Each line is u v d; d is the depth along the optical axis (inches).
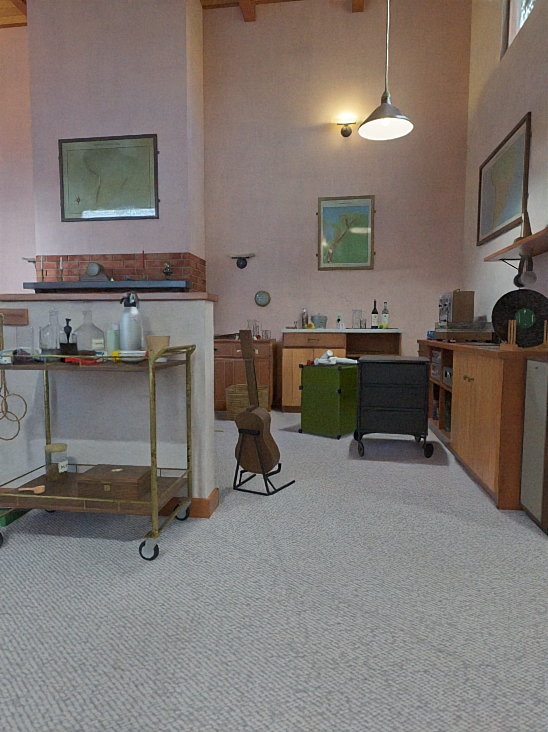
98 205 197.13
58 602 61.38
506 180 148.58
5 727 42.19
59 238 201.10
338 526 85.08
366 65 200.47
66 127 196.67
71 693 46.12
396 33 197.81
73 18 192.49
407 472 117.02
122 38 190.41
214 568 70.14
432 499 98.60
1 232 229.63
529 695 46.00
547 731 41.89
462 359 118.07
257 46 205.96
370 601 61.76
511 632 55.52
